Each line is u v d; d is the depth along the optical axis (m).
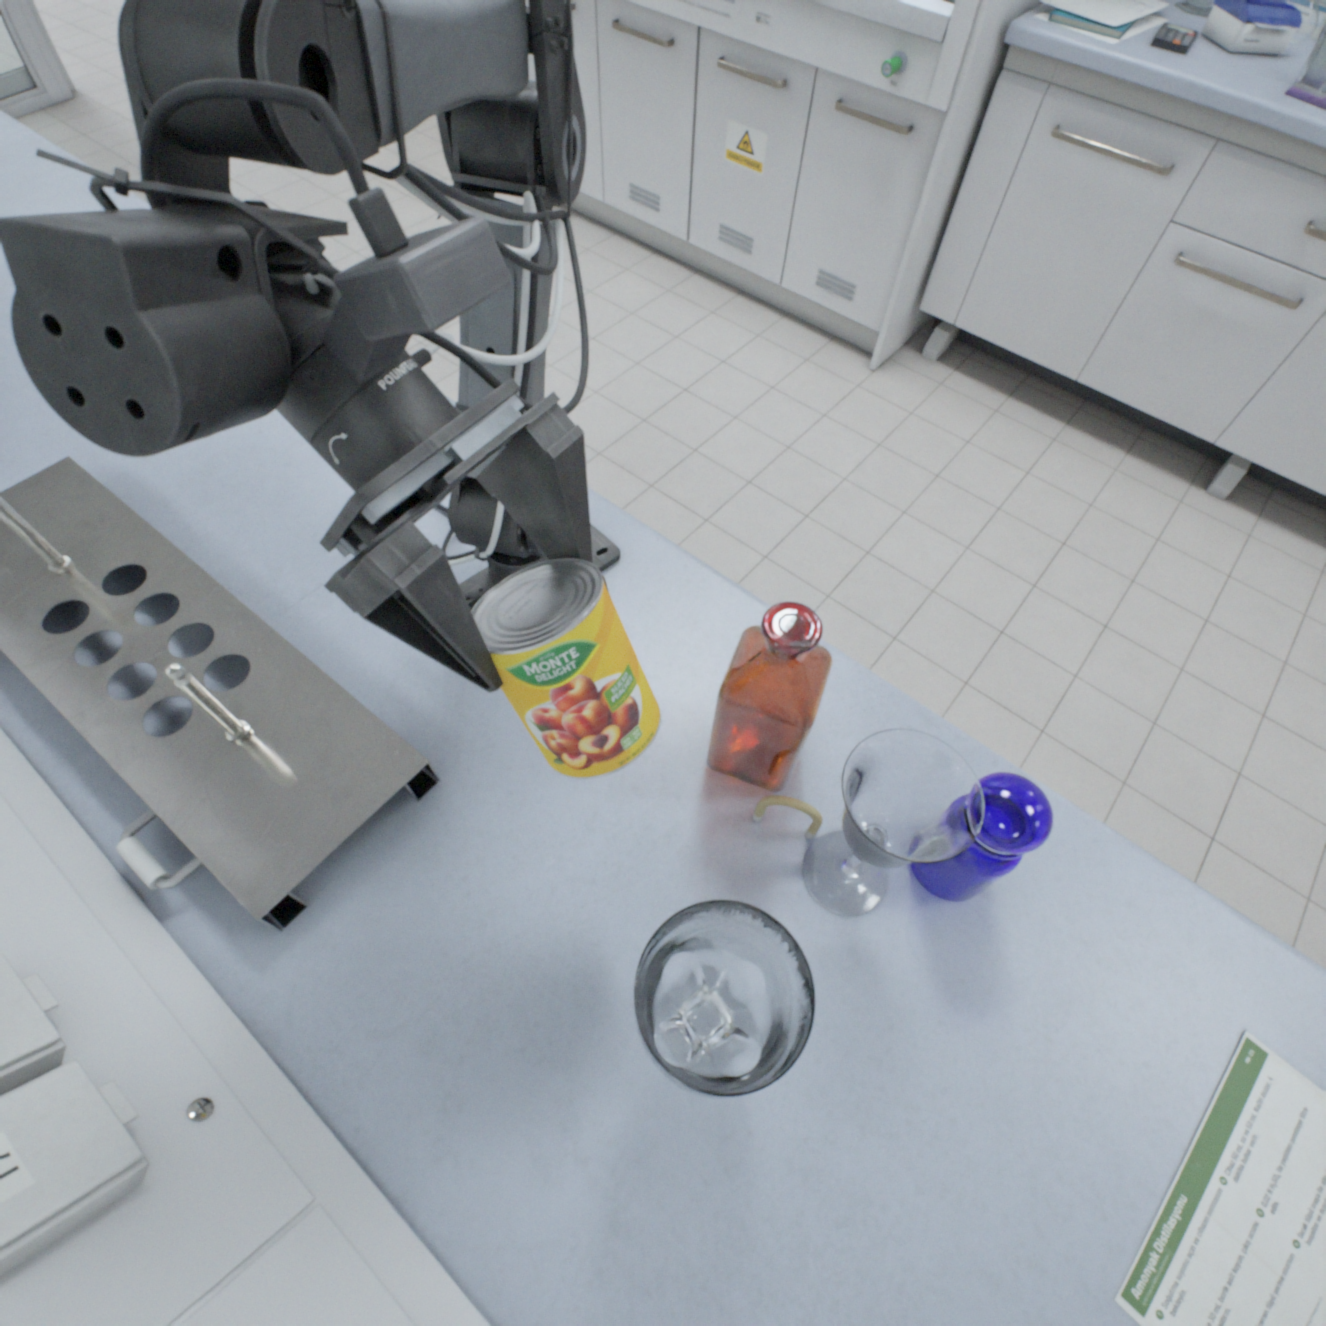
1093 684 1.741
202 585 0.649
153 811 0.551
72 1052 0.434
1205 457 2.208
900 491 2.071
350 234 2.695
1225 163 1.610
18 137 1.179
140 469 0.781
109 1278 0.358
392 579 0.294
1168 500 2.098
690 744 0.629
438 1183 0.456
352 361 0.291
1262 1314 0.431
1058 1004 0.527
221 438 0.811
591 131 2.500
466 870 0.563
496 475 0.382
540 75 0.416
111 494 0.703
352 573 0.311
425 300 0.233
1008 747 1.640
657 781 0.609
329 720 0.582
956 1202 0.461
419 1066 0.491
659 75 2.206
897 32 1.712
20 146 1.162
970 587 1.890
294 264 0.282
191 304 0.240
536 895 0.555
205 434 0.262
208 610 0.634
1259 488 2.142
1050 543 1.986
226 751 0.564
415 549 0.301
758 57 1.986
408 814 0.585
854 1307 0.432
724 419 2.209
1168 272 1.810
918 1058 0.505
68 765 0.596
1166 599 1.895
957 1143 0.478
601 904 0.553
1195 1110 0.494
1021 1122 0.486
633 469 2.075
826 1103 0.488
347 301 0.251
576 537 0.383
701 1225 0.450
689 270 2.652
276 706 0.586
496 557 0.649
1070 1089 0.498
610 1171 0.463
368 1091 0.482
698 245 2.524
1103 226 1.836
